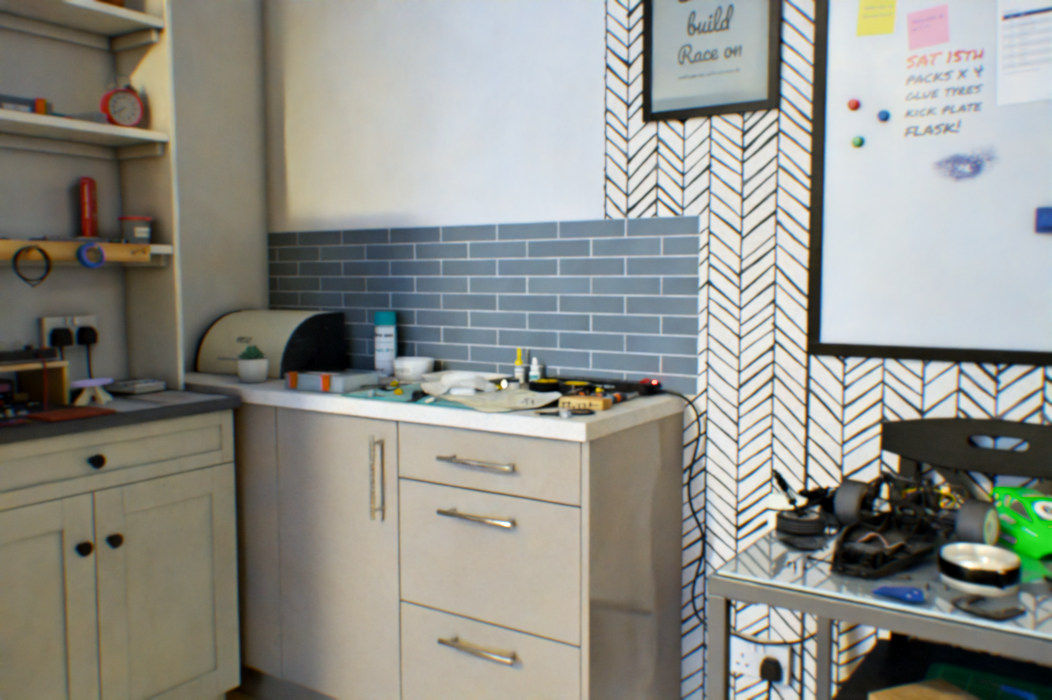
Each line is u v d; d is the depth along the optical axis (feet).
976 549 4.597
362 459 7.181
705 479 7.236
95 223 8.083
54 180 7.942
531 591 6.347
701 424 7.224
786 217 6.735
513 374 8.203
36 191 7.817
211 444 7.680
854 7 6.333
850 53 6.367
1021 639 3.819
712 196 7.045
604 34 7.474
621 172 7.470
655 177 7.303
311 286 9.587
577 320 7.789
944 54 6.038
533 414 6.304
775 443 6.897
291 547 7.719
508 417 6.269
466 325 8.466
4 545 6.295
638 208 7.406
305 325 8.668
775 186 6.765
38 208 7.836
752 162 6.851
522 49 7.929
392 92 8.793
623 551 6.489
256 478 7.914
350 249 9.234
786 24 6.643
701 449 7.238
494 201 8.204
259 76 9.740
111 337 8.442
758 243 6.866
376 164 8.971
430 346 8.728
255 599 8.029
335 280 9.383
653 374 7.421
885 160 6.285
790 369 6.794
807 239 6.659
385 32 8.791
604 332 7.654
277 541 7.815
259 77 9.740
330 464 7.388
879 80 6.273
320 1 9.246
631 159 7.412
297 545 7.675
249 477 7.966
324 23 9.236
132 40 8.087
